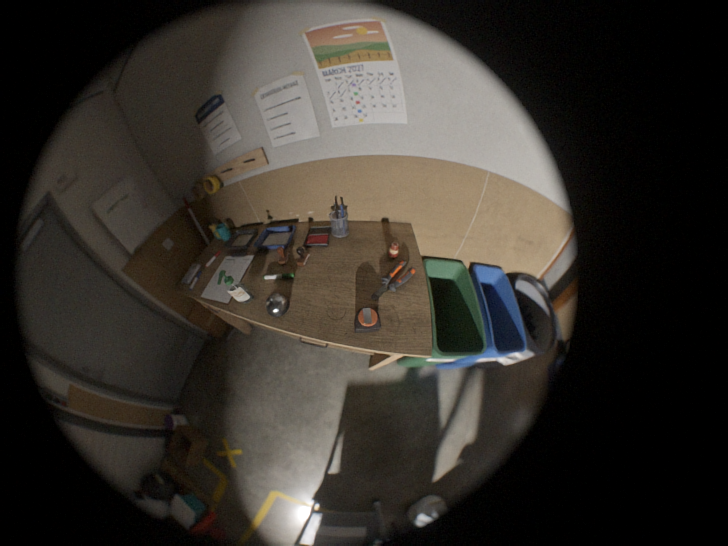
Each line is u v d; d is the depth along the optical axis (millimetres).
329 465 551
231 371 1253
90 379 327
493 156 163
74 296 359
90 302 485
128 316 785
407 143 347
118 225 570
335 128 409
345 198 642
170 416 814
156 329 1021
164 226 999
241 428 867
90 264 488
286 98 347
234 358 1339
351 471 474
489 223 351
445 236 545
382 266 503
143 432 514
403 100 227
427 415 568
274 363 1221
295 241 736
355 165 503
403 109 254
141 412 625
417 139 316
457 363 524
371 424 695
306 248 680
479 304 439
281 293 560
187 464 477
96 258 501
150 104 312
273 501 344
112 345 612
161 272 1025
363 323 369
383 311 405
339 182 590
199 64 188
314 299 505
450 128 213
